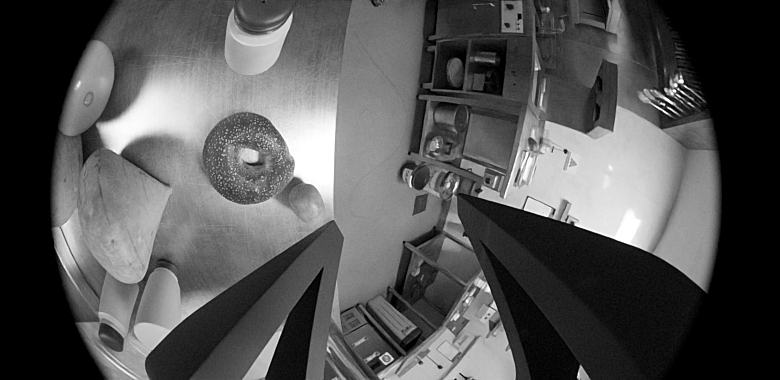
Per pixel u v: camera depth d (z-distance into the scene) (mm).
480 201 51
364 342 1625
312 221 213
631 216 719
